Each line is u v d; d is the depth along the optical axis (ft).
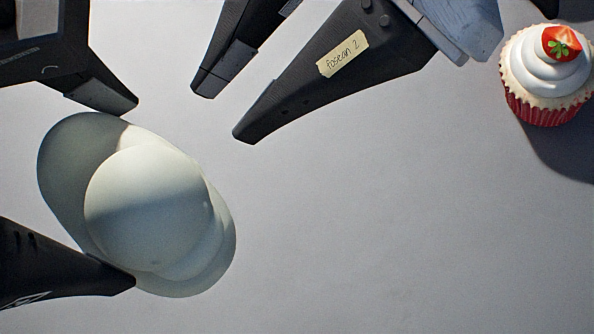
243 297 2.935
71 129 1.903
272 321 2.908
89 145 1.913
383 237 2.987
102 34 3.248
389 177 3.053
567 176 3.039
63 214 1.901
